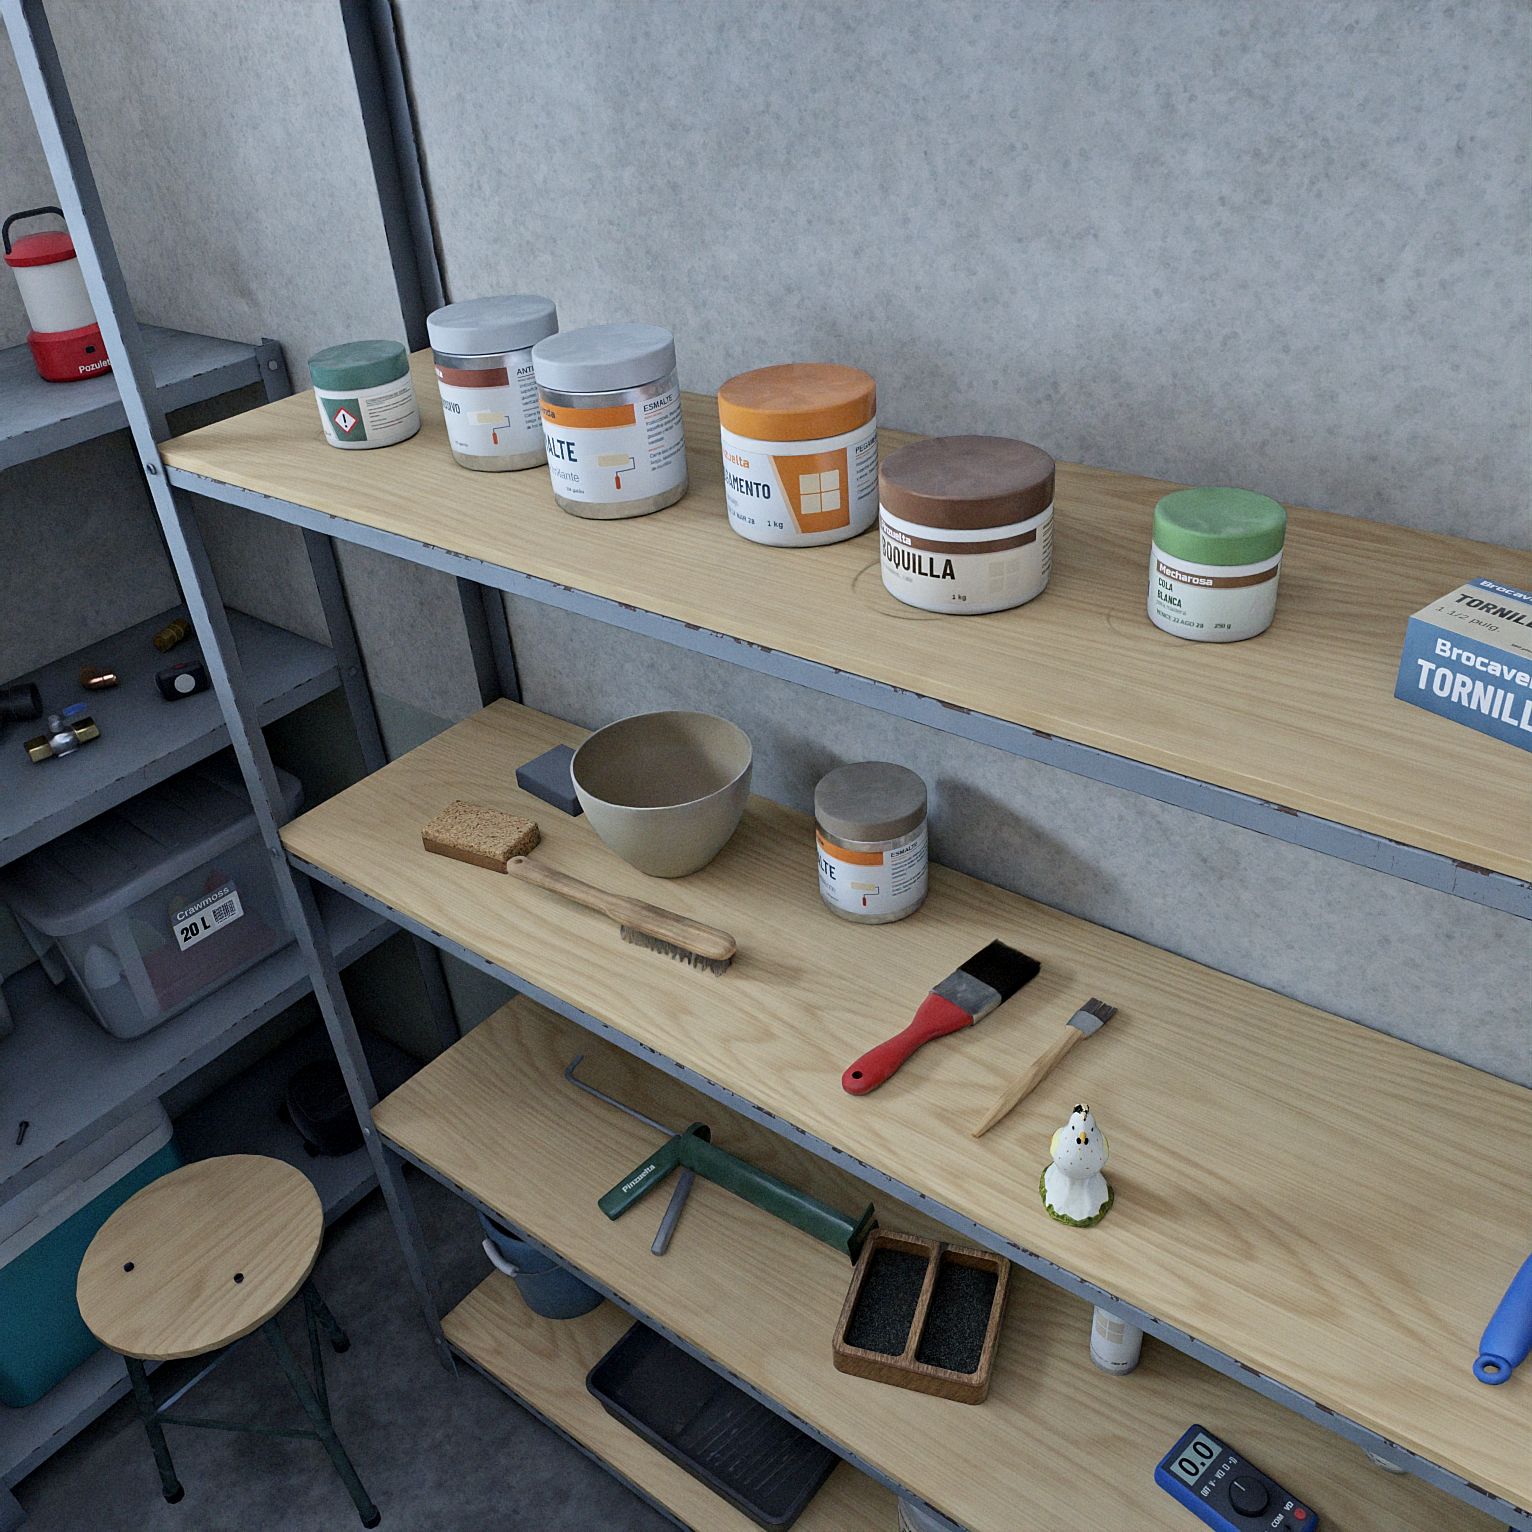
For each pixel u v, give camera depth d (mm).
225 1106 2375
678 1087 1743
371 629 1868
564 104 1228
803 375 974
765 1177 1539
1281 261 910
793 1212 1512
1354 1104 1074
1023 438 1098
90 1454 1940
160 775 1712
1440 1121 1053
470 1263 2186
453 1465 1898
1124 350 1009
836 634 852
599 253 1287
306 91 1435
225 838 1875
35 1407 1899
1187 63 887
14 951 2044
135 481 1987
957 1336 1400
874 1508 1709
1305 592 857
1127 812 1210
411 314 1455
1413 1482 1251
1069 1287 983
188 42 1520
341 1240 2239
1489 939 1048
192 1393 2016
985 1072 1132
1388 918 1095
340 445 1208
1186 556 787
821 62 1050
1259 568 783
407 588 1763
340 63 1383
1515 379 854
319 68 1406
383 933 2094
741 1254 1522
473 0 1235
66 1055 1883
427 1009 2345
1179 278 958
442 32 1277
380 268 1496
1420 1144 1036
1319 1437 1296
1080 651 813
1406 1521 1222
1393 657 782
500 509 1066
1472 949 1061
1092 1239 986
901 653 825
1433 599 839
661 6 1115
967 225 1040
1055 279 1017
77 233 1148
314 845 1475
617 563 964
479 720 1677
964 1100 1107
